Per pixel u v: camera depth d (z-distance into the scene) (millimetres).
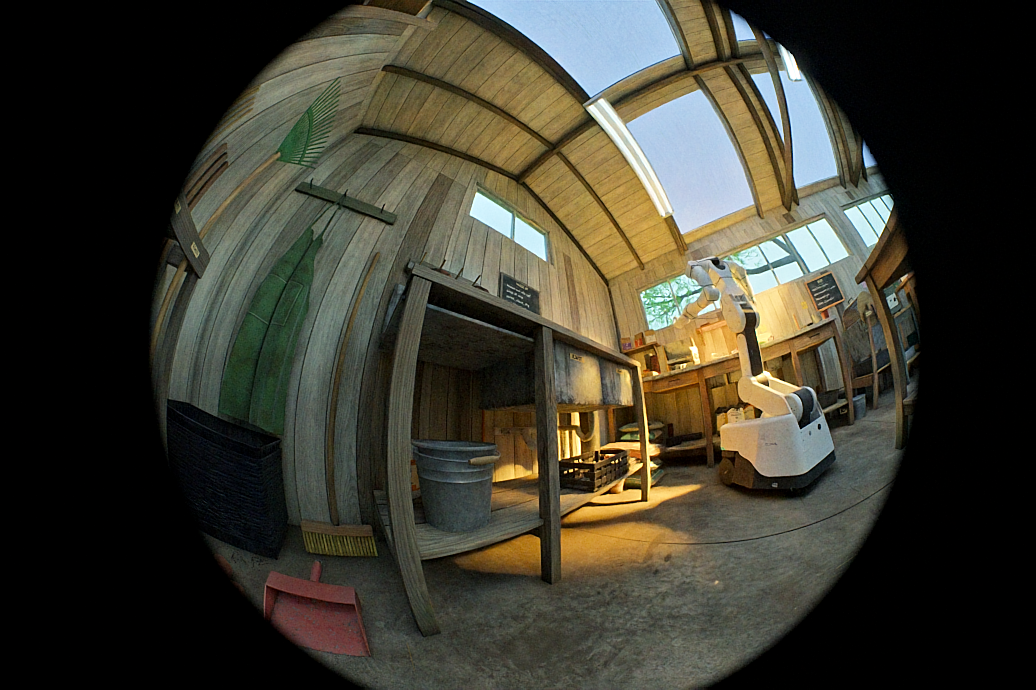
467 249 1351
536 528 496
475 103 1052
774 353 992
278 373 391
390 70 411
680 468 1402
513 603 295
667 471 1423
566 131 1600
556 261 2163
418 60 452
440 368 1016
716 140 1108
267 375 347
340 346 687
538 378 637
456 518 391
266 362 360
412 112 909
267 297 391
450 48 443
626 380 1175
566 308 2017
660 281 2486
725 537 357
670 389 1638
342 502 485
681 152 1426
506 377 826
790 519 207
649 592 263
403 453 305
